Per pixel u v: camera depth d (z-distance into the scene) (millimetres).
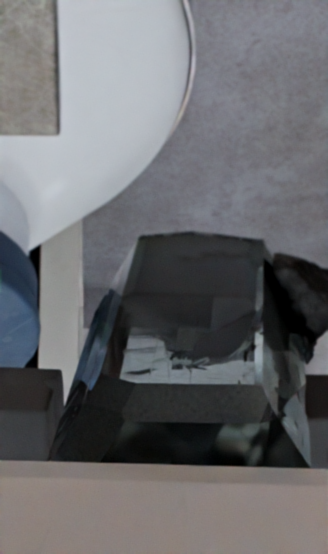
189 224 1986
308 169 1852
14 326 826
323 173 1862
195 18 1544
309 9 1532
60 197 901
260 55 1612
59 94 501
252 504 74
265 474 80
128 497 75
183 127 1752
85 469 80
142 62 878
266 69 1638
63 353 1242
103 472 79
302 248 2060
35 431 115
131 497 75
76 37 820
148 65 886
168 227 1993
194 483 77
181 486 76
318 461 116
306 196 1919
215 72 1642
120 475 78
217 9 1530
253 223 1987
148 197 1913
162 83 916
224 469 81
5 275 787
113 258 2077
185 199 1920
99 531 70
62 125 849
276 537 70
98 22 826
